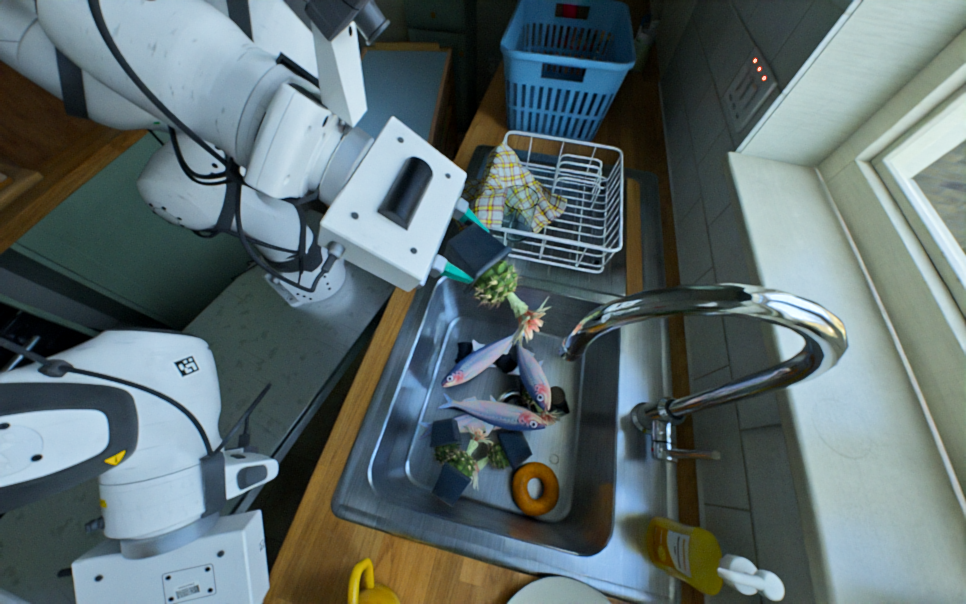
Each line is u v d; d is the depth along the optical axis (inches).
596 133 34.57
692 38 32.64
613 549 15.97
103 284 35.70
